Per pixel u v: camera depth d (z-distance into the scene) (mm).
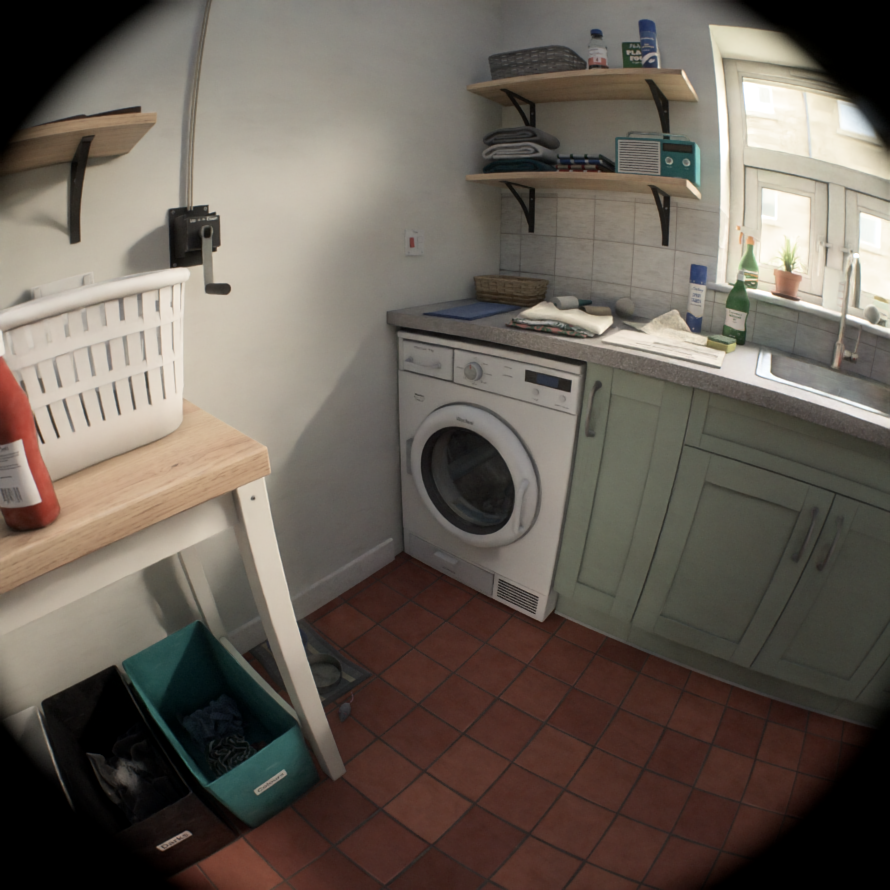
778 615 901
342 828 766
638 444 1065
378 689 1183
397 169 1248
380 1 935
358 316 1316
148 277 446
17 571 301
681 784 820
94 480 440
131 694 747
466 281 1654
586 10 1119
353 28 924
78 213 610
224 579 1166
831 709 856
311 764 834
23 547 309
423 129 1266
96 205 653
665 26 986
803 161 1094
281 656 681
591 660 1273
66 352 393
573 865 664
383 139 1167
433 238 1458
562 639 1364
